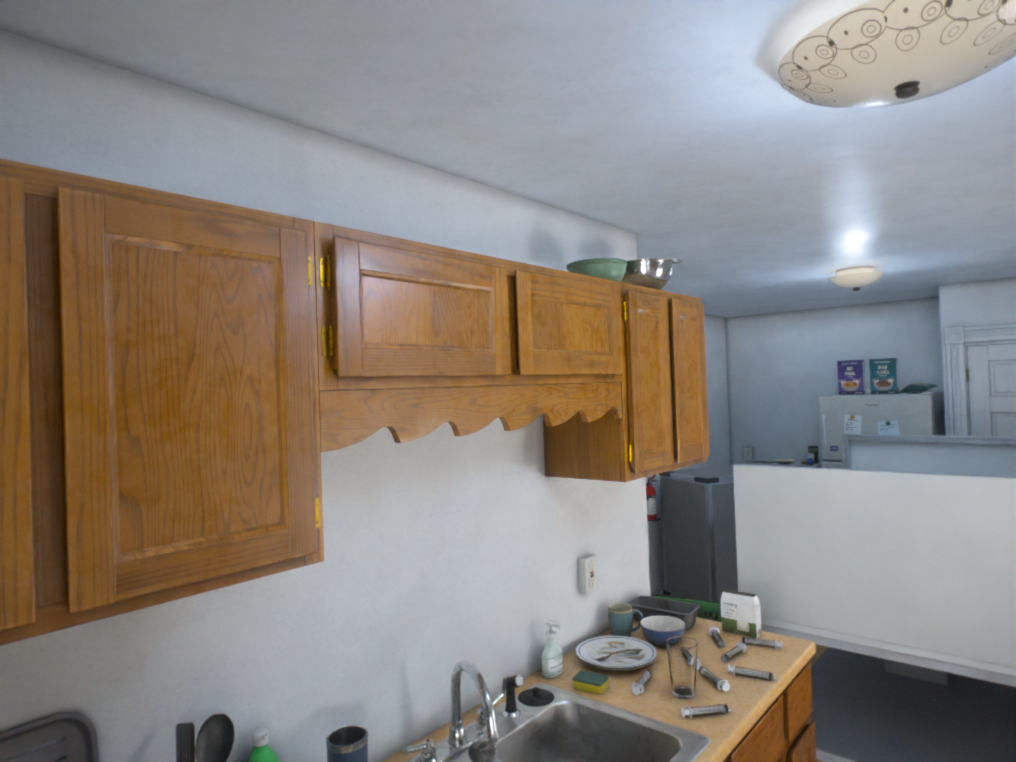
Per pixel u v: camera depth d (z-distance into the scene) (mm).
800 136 1694
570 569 2279
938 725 2971
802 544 2844
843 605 2740
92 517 875
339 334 1187
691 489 4739
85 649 1148
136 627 1212
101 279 893
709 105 1484
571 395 1788
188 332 987
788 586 2885
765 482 2945
